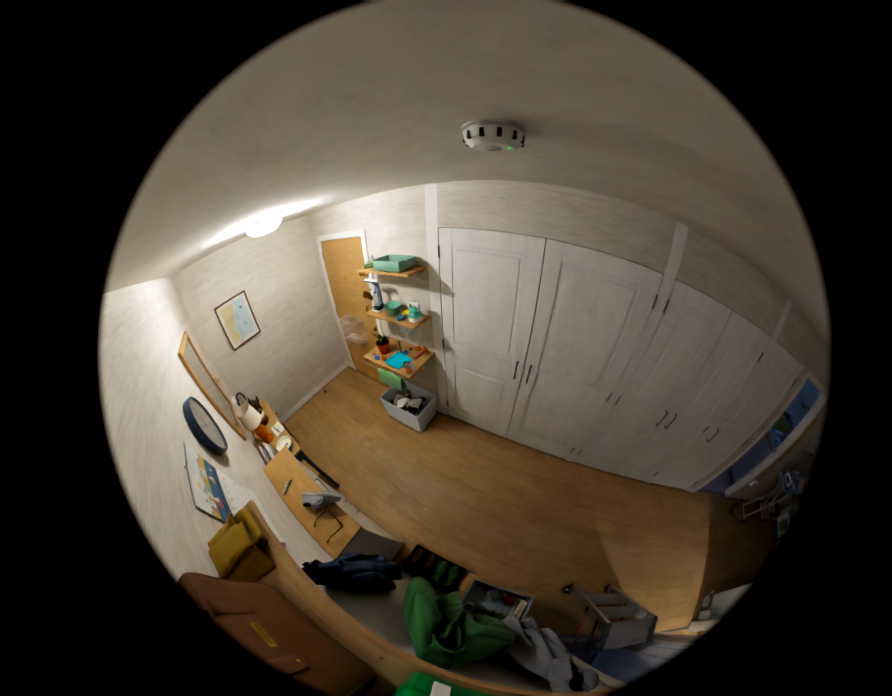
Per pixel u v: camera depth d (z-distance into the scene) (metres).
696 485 1.297
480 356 1.846
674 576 0.673
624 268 0.953
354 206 1.523
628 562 1.040
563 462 2.072
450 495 1.842
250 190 0.264
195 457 0.276
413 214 1.363
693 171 0.136
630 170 0.298
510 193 1.020
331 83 0.066
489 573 1.225
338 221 1.703
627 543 1.207
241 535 0.154
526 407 1.933
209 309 1.129
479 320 1.649
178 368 0.434
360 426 2.425
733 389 0.773
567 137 0.239
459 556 1.360
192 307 0.928
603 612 0.529
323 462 1.978
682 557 0.800
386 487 1.862
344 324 2.504
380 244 1.652
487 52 0.057
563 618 0.765
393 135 0.266
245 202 0.329
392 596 0.600
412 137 0.293
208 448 0.397
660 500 1.453
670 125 0.071
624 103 0.080
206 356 1.126
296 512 0.770
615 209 0.798
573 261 1.092
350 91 0.092
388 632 0.272
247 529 0.178
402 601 0.594
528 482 1.928
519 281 1.334
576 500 1.708
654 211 0.680
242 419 1.023
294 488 0.881
